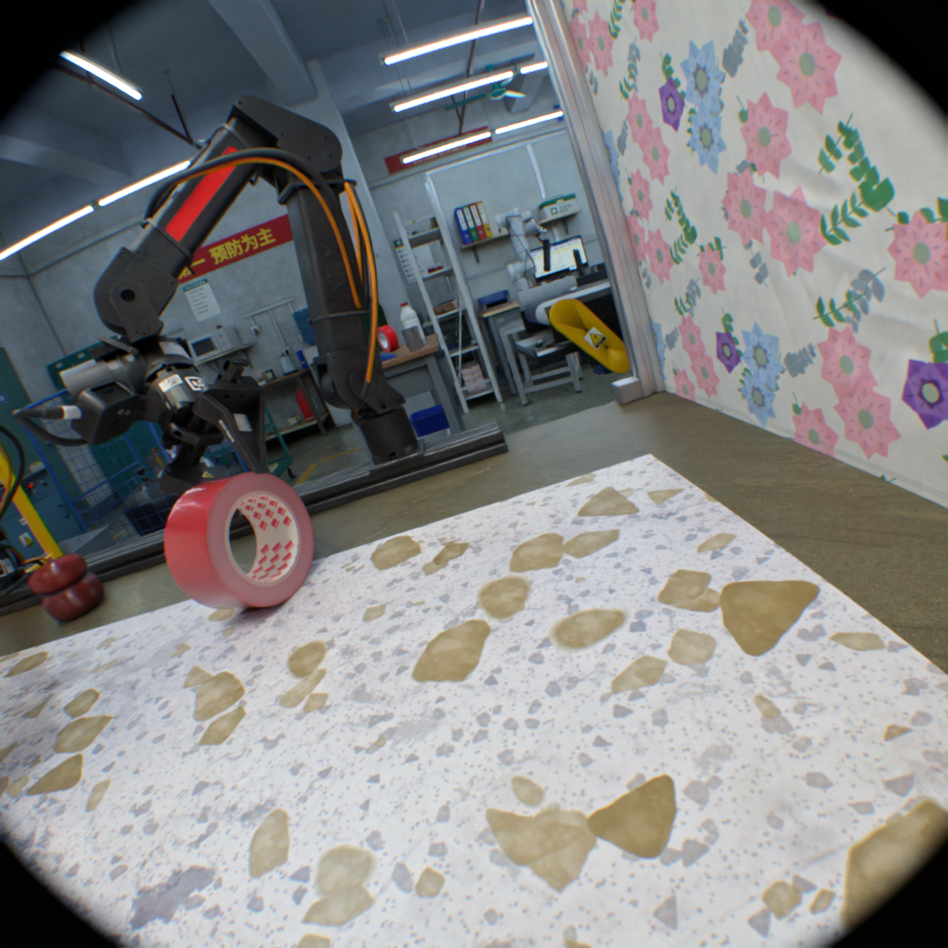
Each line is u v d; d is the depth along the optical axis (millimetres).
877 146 235
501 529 443
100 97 3775
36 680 440
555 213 4414
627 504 414
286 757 266
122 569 657
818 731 188
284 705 309
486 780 219
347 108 5098
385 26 4431
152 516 2748
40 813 265
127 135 4680
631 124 488
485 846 189
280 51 3648
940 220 218
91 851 230
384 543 493
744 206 373
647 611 289
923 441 284
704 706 218
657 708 226
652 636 270
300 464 4617
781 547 303
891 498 308
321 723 285
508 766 222
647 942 140
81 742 328
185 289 5487
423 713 269
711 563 310
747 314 427
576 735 227
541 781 210
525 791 208
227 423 432
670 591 299
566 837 183
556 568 360
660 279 569
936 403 265
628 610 295
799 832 155
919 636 209
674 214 482
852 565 267
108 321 448
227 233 5330
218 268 5446
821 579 265
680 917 144
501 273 4777
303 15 3802
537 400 4070
